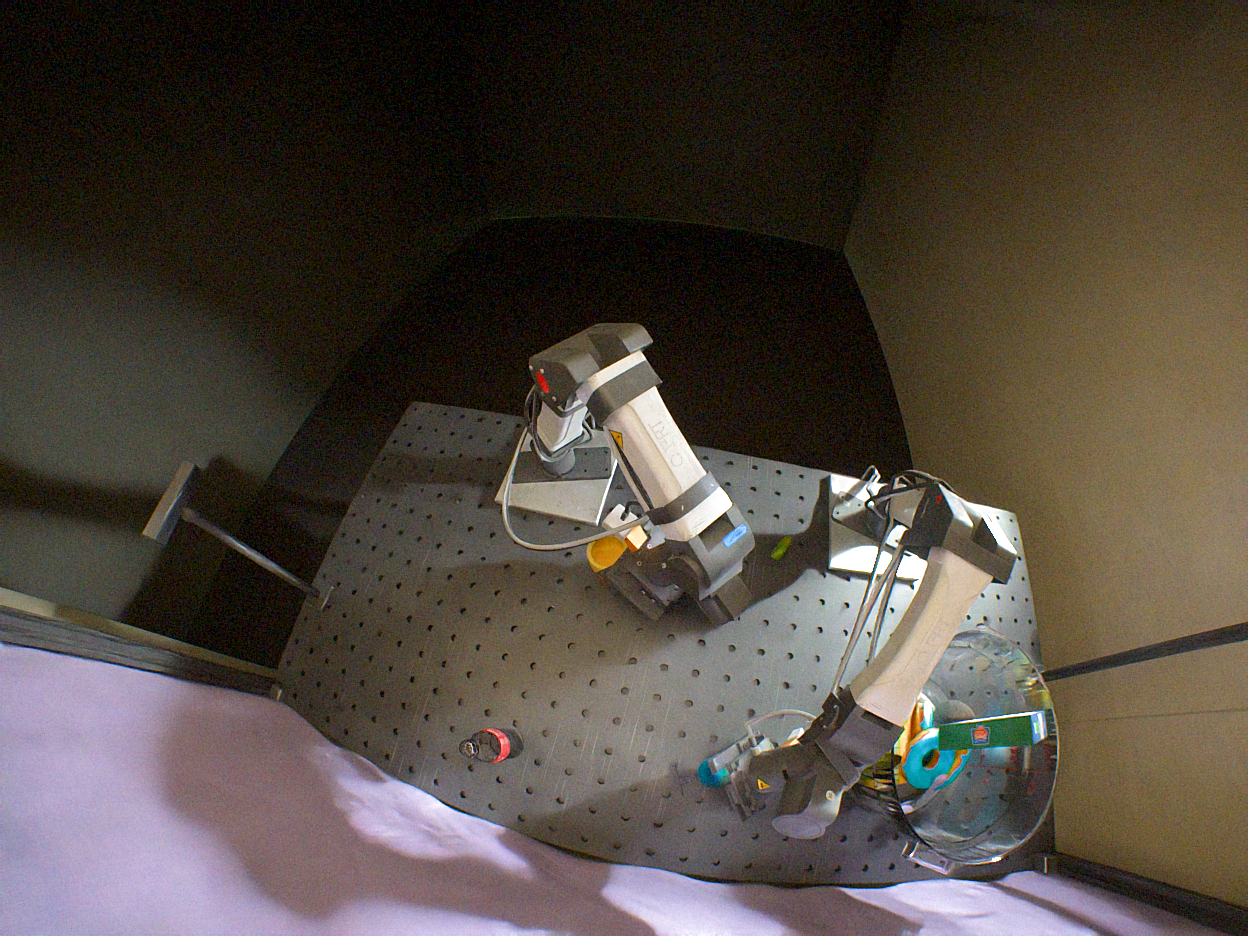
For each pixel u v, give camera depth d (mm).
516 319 2334
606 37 1876
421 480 810
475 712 556
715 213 3031
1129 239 467
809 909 311
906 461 1700
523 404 1925
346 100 1406
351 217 1848
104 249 659
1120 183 457
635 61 2017
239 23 727
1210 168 269
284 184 1308
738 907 318
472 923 201
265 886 140
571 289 2503
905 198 1707
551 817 462
